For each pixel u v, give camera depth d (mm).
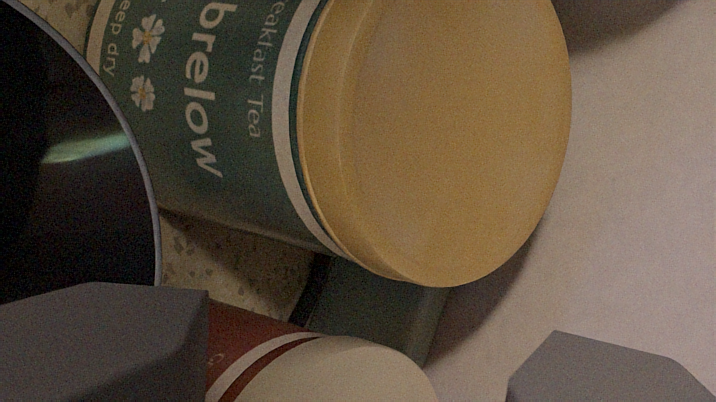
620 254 461
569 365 120
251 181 365
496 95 387
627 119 477
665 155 464
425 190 367
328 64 333
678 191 457
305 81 338
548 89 409
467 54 372
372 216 350
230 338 373
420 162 363
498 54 384
